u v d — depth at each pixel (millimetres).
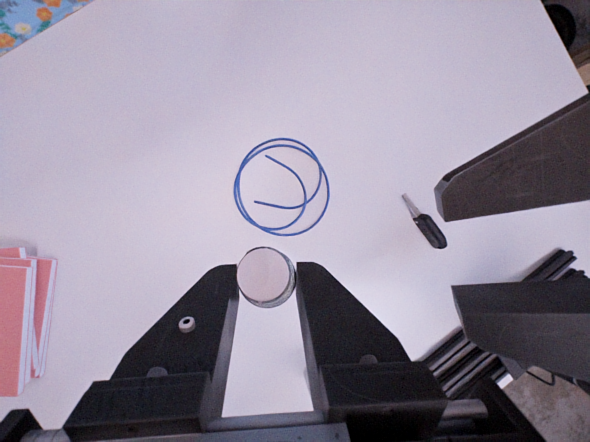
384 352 90
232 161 388
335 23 399
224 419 75
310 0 393
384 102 414
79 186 364
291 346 411
